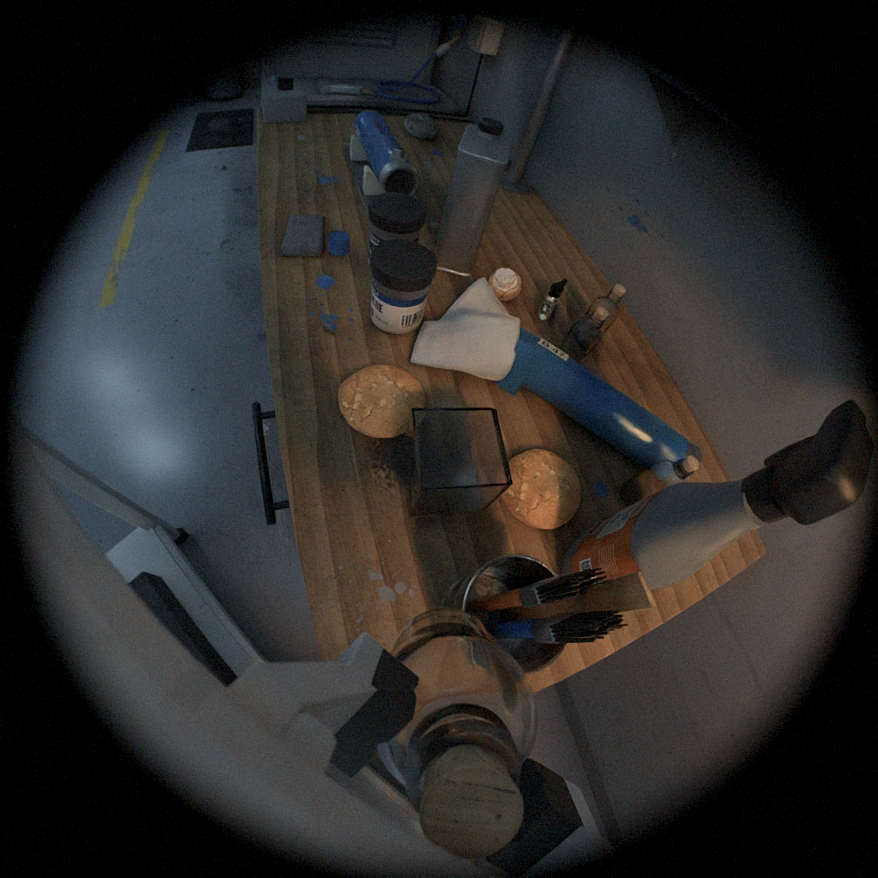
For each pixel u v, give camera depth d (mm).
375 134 551
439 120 832
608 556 285
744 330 417
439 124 817
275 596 1072
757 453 434
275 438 1299
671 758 651
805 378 356
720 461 486
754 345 409
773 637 439
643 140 466
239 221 1787
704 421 505
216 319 1472
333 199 566
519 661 264
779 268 353
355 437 383
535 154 700
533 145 634
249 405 1332
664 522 245
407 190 553
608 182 555
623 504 416
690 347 502
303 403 387
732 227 392
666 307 524
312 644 1036
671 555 235
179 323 1425
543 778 63
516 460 391
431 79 1047
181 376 1321
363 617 308
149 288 1474
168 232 1658
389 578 328
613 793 868
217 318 1475
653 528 250
